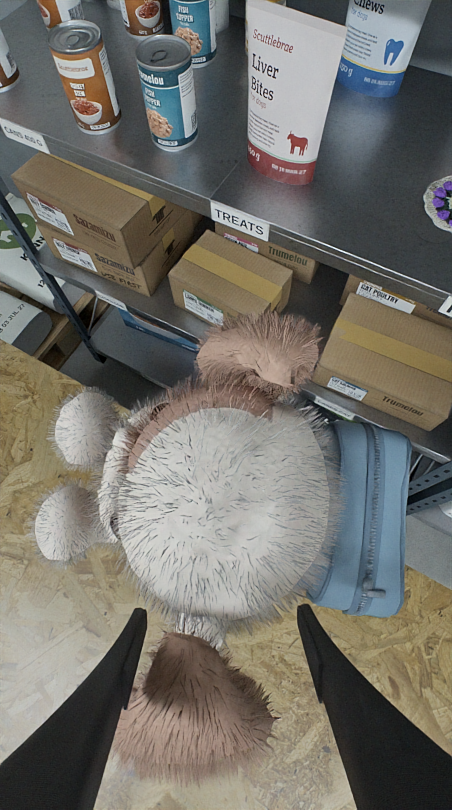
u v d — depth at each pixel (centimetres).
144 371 143.6
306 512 12.9
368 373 83.3
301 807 50.7
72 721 9.0
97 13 76.9
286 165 55.6
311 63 45.4
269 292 87.5
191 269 90.6
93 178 85.7
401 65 61.4
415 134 61.8
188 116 57.9
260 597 12.7
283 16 44.0
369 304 90.0
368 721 8.9
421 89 66.1
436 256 52.4
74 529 28.1
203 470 12.2
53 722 9.0
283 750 52.8
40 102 66.5
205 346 19.0
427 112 63.8
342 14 69.2
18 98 67.1
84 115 60.6
